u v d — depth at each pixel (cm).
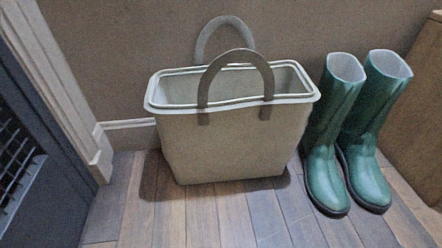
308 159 74.5
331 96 59.9
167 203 69.7
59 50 59.1
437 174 63.3
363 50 69.9
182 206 68.9
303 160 77.8
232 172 72.5
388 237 61.2
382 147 81.8
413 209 66.7
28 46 46.0
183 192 72.4
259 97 52.3
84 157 65.7
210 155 64.8
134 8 55.2
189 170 69.3
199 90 48.5
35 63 47.5
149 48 62.1
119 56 62.7
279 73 67.3
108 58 62.7
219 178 73.3
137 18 56.8
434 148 63.5
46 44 54.0
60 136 56.4
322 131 67.6
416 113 67.8
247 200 69.9
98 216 67.2
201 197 71.0
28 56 46.2
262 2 57.5
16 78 44.2
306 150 76.9
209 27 58.1
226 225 64.5
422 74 65.0
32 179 46.6
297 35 64.3
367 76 62.5
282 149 66.1
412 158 70.5
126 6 54.7
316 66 71.8
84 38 58.5
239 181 74.9
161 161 81.6
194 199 70.5
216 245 60.6
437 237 60.9
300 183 74.0
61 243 53.6
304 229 63.2
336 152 80.9
